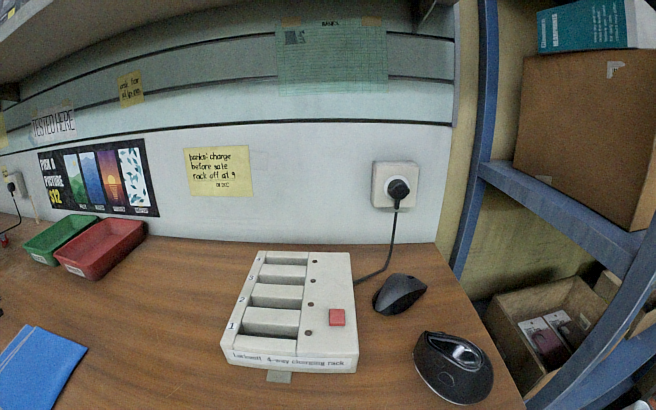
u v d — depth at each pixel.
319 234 0.549
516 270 0.581
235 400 0.225
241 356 0.261
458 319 0.326
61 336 0.247
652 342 0.229
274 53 0.420
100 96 0.456
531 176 0.356
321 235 0.550
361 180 0.501
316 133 0.474
